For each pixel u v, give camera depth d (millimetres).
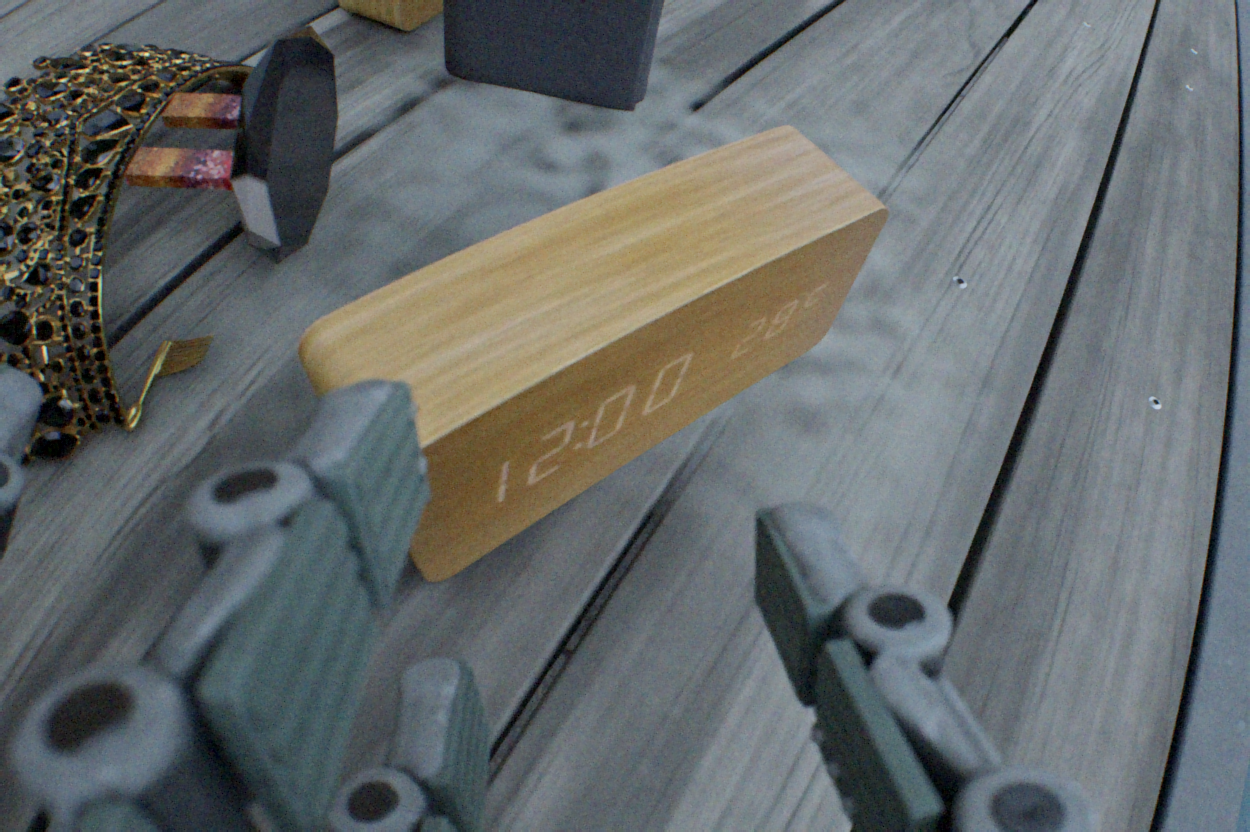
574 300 157
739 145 199
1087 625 242
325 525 67
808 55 361
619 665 191
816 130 329
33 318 142
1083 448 281
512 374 144
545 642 187
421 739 104
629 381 177
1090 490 272
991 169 357
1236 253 410
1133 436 294
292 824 51
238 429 184
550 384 150
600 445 194
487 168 260
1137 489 280
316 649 59
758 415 244
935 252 311
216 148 225
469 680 121
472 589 188
